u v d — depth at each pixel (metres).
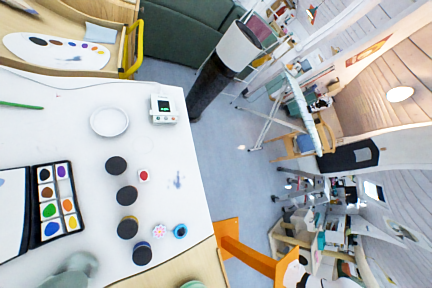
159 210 0.304
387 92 1.584
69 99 0.233
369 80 1.862
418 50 1.259
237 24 0.555
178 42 1.113
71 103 0.236
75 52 0.288
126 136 0.304
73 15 0.291
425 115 1.317
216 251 0.359
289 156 1.735
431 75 1.233
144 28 0.869
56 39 0.261
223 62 0.668
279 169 2.079
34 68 0.212
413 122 1.405
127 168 0.278
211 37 1.142
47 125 0.194
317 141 1.122
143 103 0.354
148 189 0.303
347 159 1.863
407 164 1.202
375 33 1.130
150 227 0.279
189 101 1.073
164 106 0.363
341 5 1.781
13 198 0.142
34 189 0.155
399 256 2.093
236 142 1.663
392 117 1.614
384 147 1.378
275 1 2.896
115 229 0.234
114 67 0.373
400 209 1.814
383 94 1.659
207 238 0.360
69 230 0.170
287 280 0.516
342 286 0.347
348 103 2.916
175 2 0.752
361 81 2.105
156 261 0.259
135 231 0.229
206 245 0.347
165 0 0.713
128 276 0.216
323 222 3.219
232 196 1.376
